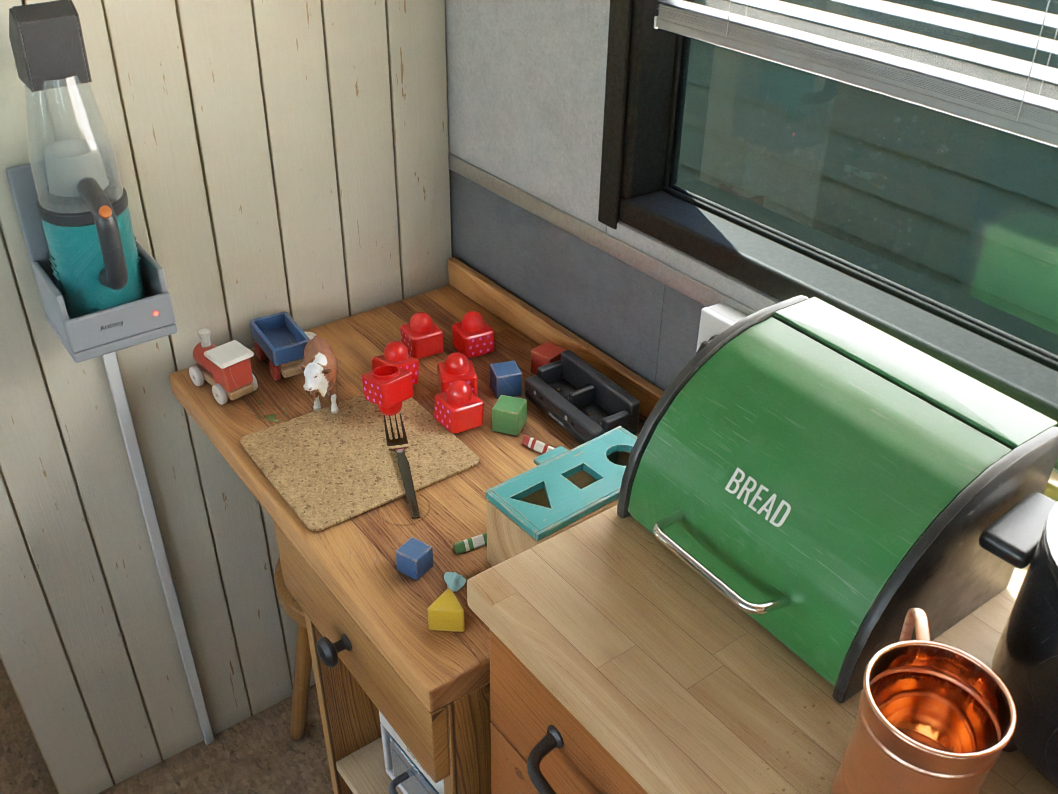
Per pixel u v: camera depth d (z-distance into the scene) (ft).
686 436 2.687
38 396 4.104
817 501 2.390
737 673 2.408
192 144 4.021
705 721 2.287
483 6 4.214
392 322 4.797
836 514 2.349
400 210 4.794
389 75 4.445
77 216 3.494
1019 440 2.319
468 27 4.354
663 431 2.741
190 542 4.929
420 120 4.630
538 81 4.077
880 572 2.241
